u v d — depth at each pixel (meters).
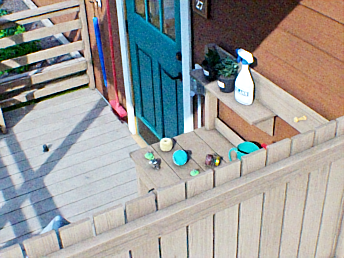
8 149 4.559
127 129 4.738
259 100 2.641
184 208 1.593
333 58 2.147
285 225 1.974
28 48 5.262
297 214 1.978
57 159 4.416
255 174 1.710
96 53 5.014
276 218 1.922
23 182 4.183
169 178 2.801
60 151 4.504
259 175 1.705
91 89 5.351
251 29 2.606
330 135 1.841
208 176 1.630
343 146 1.846
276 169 1.727
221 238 1.816
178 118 3.789
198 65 3.190
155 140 4.299
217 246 1.827
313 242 2.139
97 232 1.514
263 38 2.537
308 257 2.179
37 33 4.811
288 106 2.435
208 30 2.990
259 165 1.726
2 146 4.600
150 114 4.244
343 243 2.200
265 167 1.738
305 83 2.359
